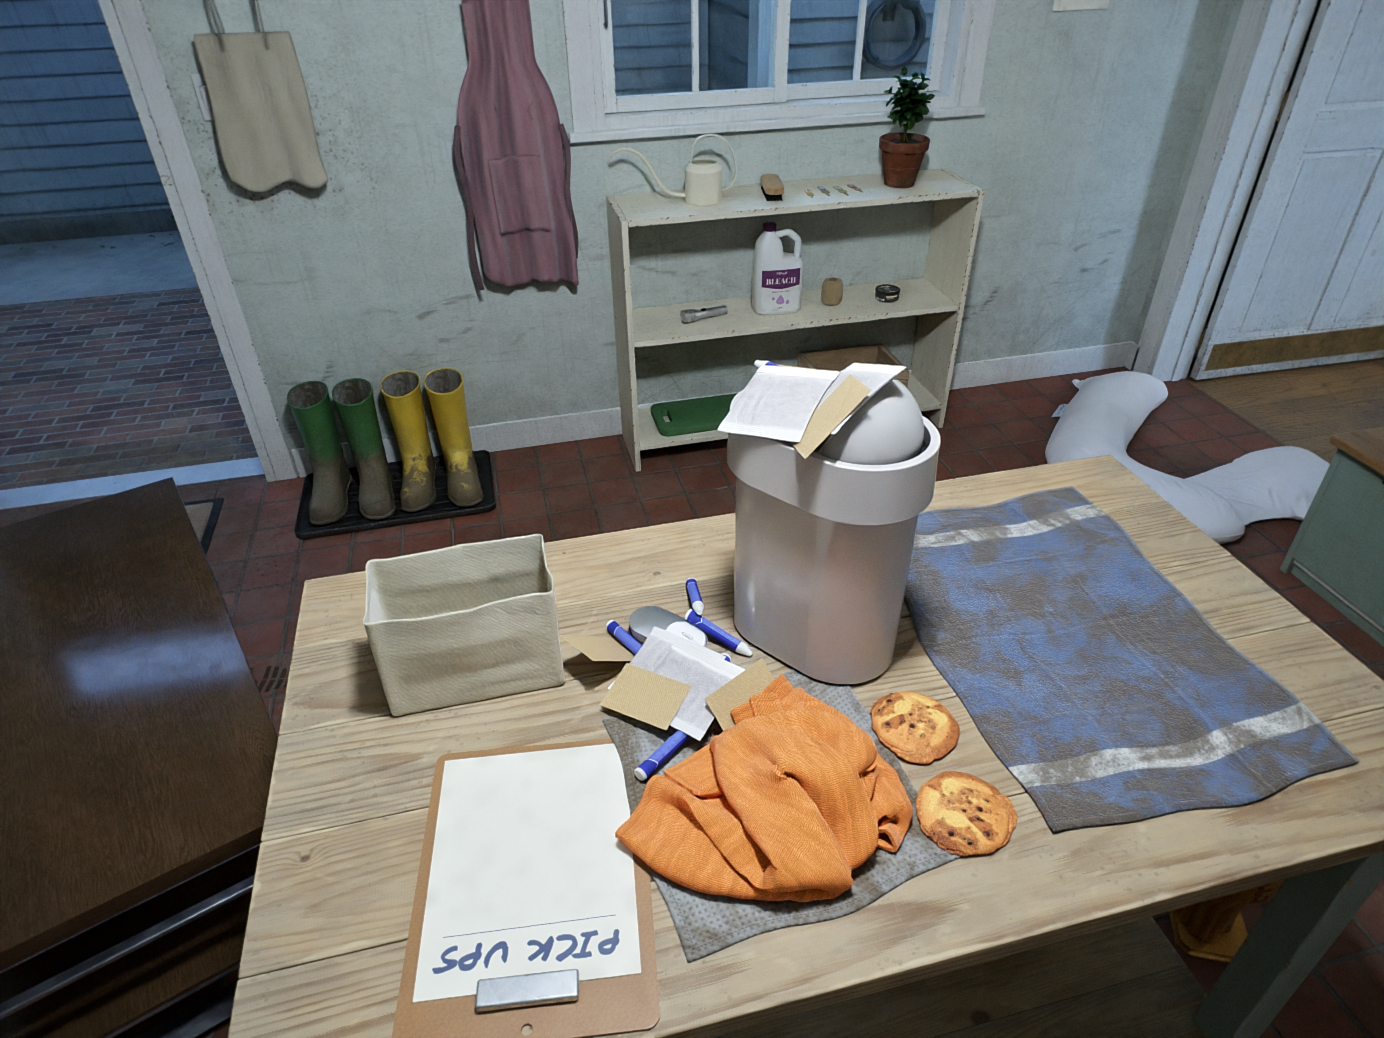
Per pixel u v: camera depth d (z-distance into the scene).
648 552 1.291
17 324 4.118
